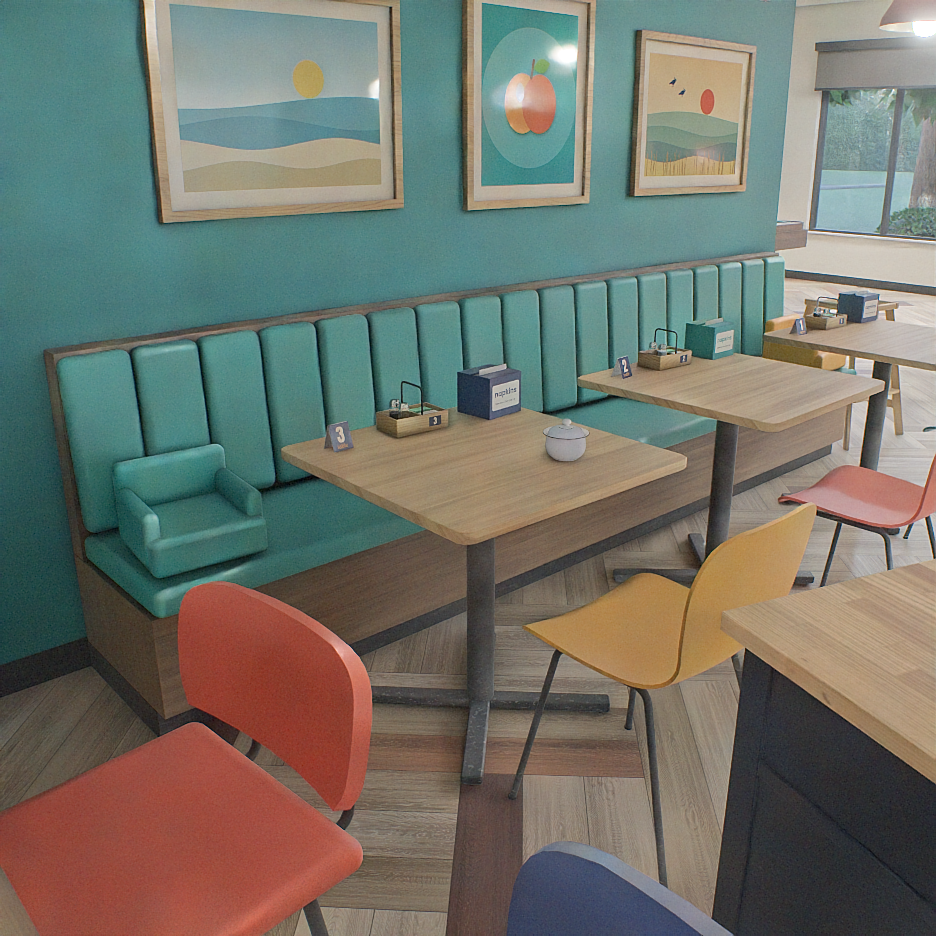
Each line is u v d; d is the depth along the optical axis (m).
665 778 2.284
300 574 2.545
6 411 2.436
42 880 1.093
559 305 3.592
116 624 2.489
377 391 3.081
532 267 3.635
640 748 2.401
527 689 2.667
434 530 1.925
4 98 2.245
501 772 2.310
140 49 2.437
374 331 3.030
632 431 3.505
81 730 2.464
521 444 2.409
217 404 2.694
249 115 2.681
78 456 2.449
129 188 2.512
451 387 3.288
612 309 3.808
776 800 1.148
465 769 2.265
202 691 1.357
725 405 2.771
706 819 2.140
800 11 10.178
